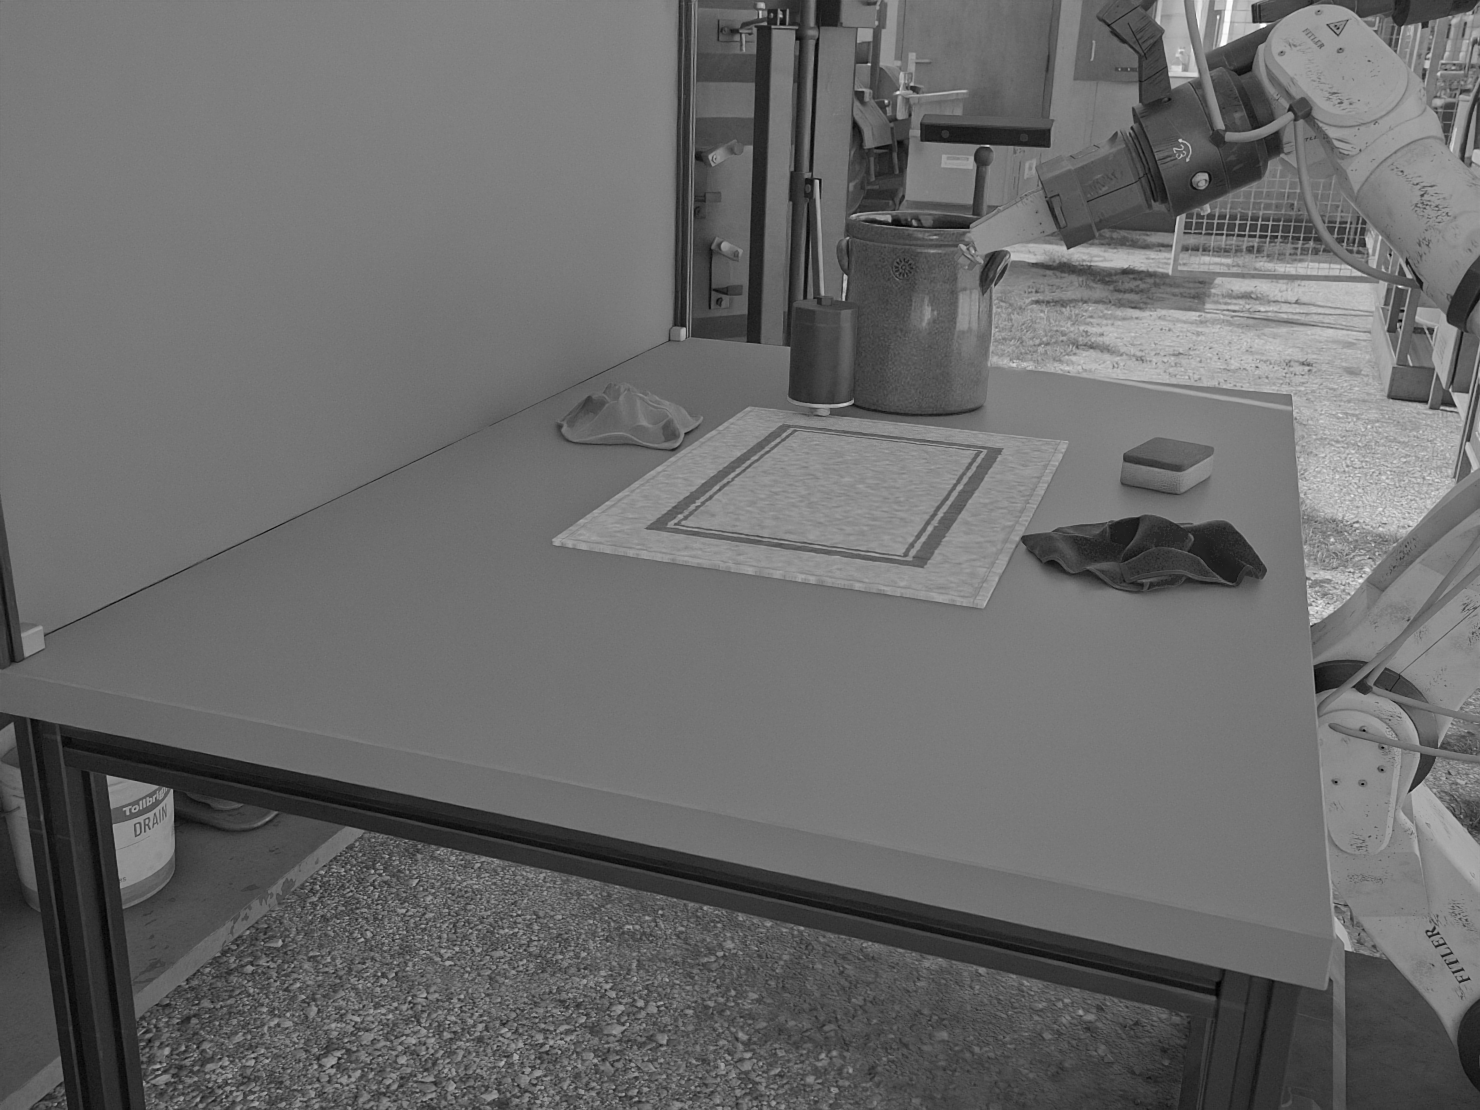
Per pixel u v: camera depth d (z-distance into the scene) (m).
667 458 1.528
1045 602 1.162
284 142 1.221
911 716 0.957
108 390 1.067
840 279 3.442
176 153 1.102
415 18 1.383
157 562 1.142
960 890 0.796
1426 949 1.378
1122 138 1.071
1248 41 1.075
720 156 3.111
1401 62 0.980
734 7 3.105
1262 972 0.752
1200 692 1.007
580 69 1.729
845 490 1.423
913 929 0.826
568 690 0.979
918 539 1.288
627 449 1.556
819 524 1.320
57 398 1.022
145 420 1.108
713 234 3.244
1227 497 1.453
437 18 1.419
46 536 1.030
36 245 0.987
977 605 1.145
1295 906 0.758
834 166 3.338
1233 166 1.046
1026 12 9.719
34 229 0.984
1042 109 9.866
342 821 0.941
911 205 7.637
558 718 0.938
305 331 1.283
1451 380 4.598
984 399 1.778
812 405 1.671
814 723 0.942
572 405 1.734
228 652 1.022
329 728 0.916
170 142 1.094
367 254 1.358
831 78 3.264
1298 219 9.531
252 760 0.936
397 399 1.441
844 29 3.243
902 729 0.938
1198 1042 1.505
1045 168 1.107
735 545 1.258
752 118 3.240
